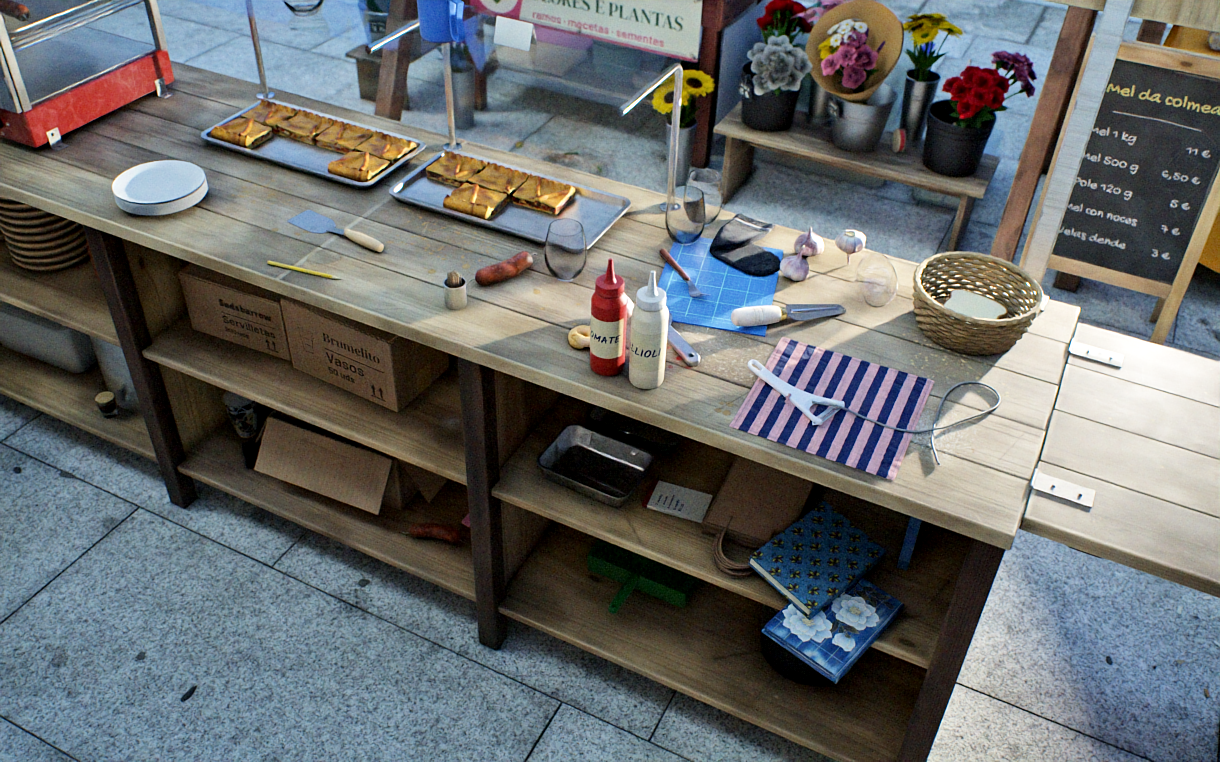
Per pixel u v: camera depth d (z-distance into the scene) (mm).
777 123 3883
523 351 1890
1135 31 5644
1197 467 1714
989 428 1769
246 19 5379
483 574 2312
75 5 2422
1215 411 1825
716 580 2000
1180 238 3190
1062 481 1677
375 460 2508
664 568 2482
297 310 2314
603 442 2234
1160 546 1578
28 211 2593
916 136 3815
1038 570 2707
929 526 2119
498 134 4486
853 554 1988
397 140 2430
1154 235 3219
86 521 2732
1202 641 2550
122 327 2424
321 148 2449
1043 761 2288
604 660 2453
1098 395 1849
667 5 3952
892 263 2153
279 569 2631
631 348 1785
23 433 2978
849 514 2137
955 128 3560
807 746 2153
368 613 2536
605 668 2436
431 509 2609
